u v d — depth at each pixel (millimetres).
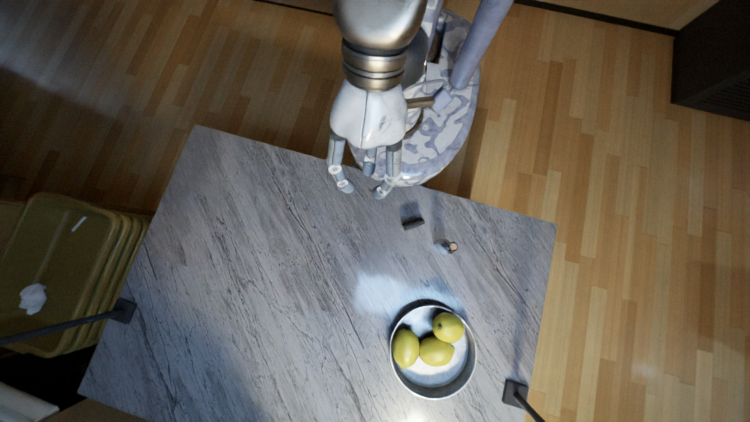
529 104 1640
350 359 653
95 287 783
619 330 1385
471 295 676
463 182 1554
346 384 643
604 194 1524
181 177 752
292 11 1806
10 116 1699
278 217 724
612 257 1457
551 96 1648
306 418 630
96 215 891
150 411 639
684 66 1562
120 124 1670
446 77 581
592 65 1684
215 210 731
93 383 653
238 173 750
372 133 228
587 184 1537
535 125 1613
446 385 633
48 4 1865
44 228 846
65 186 1599
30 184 1606
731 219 1482
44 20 1839
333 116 238
